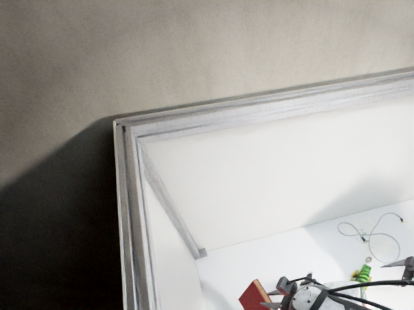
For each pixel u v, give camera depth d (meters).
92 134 0.514
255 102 0.511
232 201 0.792
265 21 0.441
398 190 1.072
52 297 1.035
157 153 0.558
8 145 0.482
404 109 0.667
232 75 0.502
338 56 0.537
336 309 0.313
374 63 0.579
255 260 1.016
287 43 0.483
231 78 0.506
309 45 0.499
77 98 0.451
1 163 0.507
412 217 1.136
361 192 0.991
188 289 0.696
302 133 0.633
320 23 0.471
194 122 0.492
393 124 0.705
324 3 0.446
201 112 0.485
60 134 0.495
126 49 0.413
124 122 0.466
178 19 0.401
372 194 1.033
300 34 0.477
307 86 0.575
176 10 0.391
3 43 0.362
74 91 0.440
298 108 0.540
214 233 0.929
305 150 0.690
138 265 0.321
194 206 0.758
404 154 0.850
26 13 0.345
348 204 1.047
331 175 0.830
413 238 1.080
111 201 0.687
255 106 0.501
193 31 0.421
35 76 0.406
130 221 0.362
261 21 0.439
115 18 0.377
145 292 0.303
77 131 0.500
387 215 1.140
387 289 0.962
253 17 0.430
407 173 0.968
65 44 0.384
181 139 0.545
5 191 0.562
